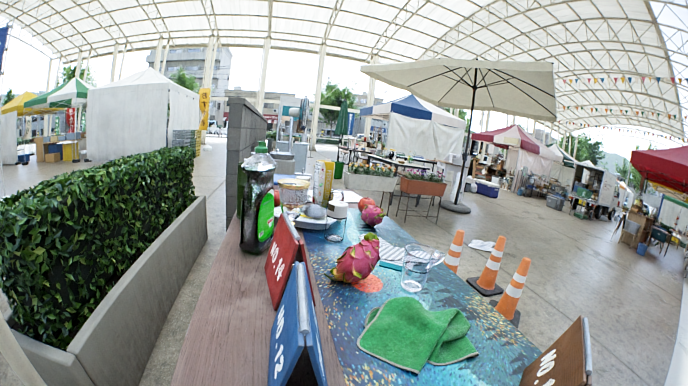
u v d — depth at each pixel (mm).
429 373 303
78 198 560
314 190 1045
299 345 195
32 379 236
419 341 348
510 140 8590
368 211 857
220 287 455
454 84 4696
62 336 428
